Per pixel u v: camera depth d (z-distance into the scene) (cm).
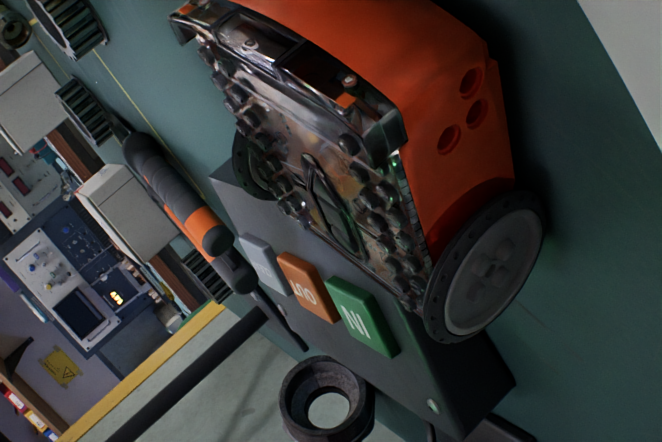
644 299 16.8
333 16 14.1
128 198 73.4
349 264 26.7
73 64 56.4
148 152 49.8
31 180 271.9
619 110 13.1
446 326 16.8
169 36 31.6
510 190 16.3
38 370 313.5
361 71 13.3
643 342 18.2
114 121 55.0
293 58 13.7
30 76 69.5
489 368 27.1
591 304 19.1
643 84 10.4
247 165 20.6
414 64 13.3
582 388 23.3
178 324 305.8
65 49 41.5
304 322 36.8
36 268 277.5
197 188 51.2
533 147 16.2
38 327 311.0
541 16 13.0
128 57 40.3
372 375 32.0
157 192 47.5
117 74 45.9
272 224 32.0
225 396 80.9
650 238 15.0
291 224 29.7
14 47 60.5
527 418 30.0
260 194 21.5
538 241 17.8
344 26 13.9
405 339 26.1
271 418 73.4
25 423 314.0
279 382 77.5
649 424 21.1
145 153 49.8
